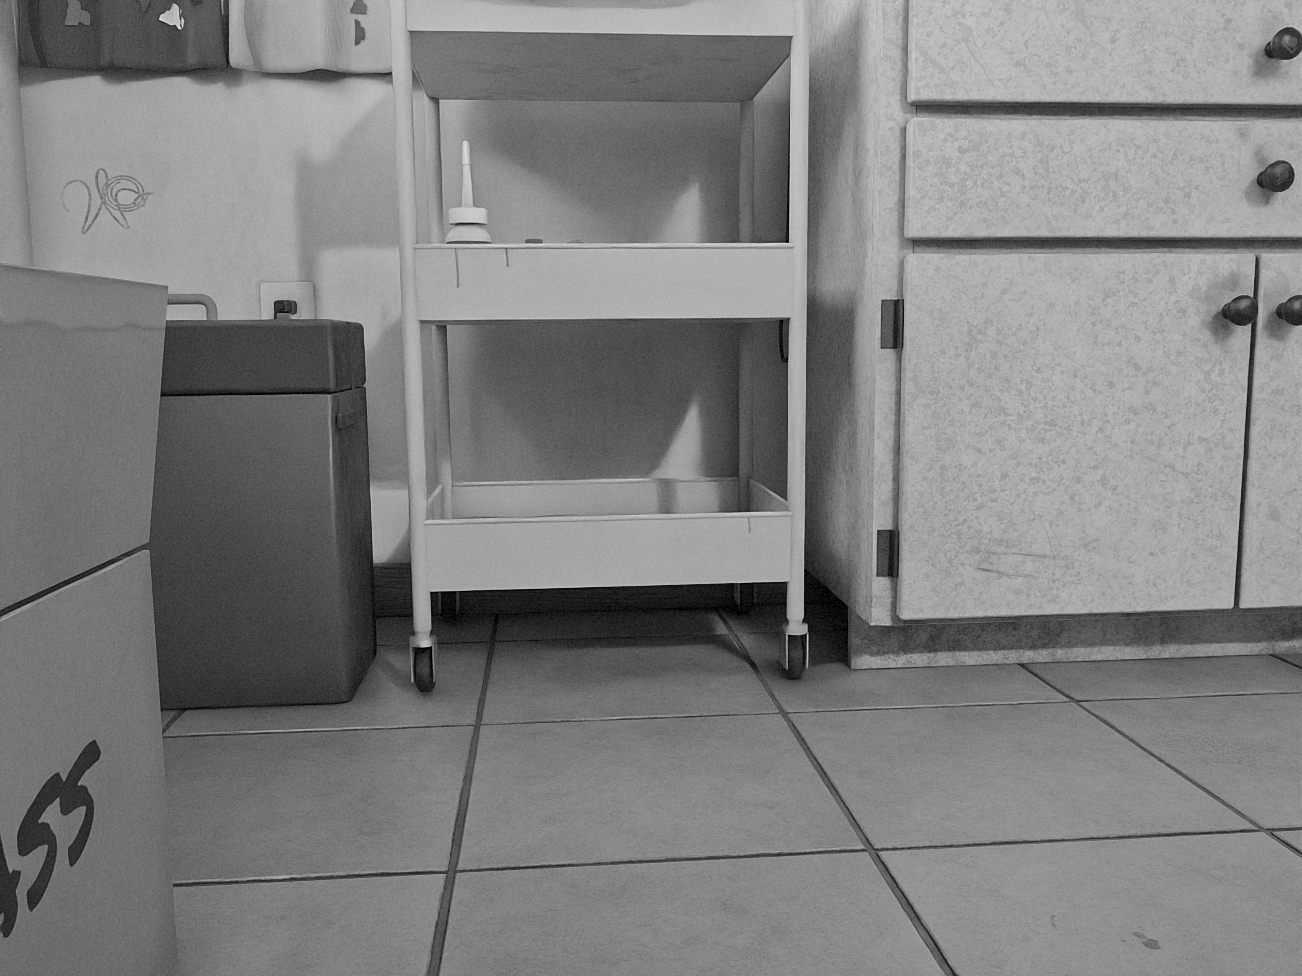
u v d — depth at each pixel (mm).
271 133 1441
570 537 1176
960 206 1111
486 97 1396
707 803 903
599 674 1256
